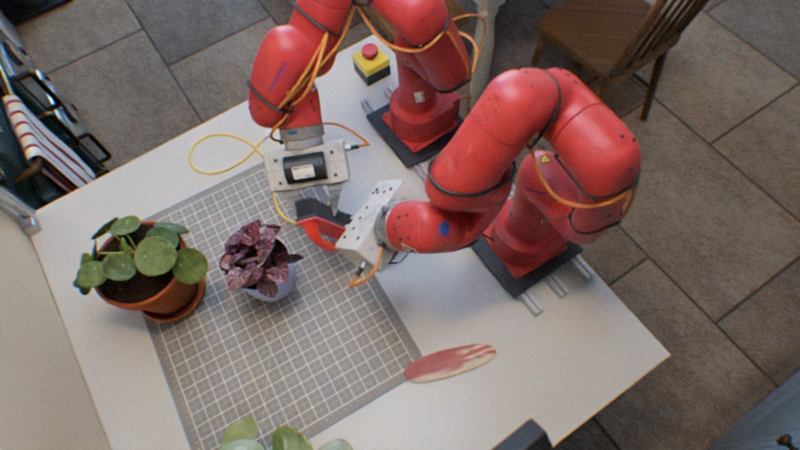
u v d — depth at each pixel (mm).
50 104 1873
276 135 1268
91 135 1952
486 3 1751
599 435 1709
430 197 696
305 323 1055
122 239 894
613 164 611
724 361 1791
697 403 1737
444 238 734
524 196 879
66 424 883
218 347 1042
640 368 986
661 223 2029
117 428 986
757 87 2291
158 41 2602
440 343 1026
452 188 668
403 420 967
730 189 2078
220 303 1083
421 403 978
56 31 2670
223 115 1304
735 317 1855
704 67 2354
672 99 2286
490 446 940
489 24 1858
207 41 2585
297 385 1002
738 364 1785
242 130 1280
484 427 954
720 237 1991
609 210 696
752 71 2330
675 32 1851
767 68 2334
